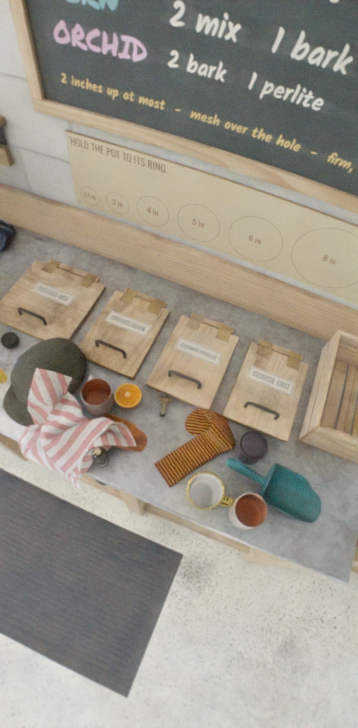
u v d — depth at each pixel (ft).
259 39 1.946
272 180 2.612
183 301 3.904
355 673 4.722
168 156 2.852
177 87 2.337
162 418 3.249
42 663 4.455
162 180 3.024
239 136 2.467
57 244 4.138
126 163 3.010
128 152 2.911
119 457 3.041
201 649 4.722
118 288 3.905
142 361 3.445
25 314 3.559
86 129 2.907
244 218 3.037
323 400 3.015
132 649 4.635
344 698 4.567
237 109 2.318
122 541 5.299
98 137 2.932
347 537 2.892
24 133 3.162
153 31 2.102
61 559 5.087
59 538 5.219
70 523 5.342
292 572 5.316
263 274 3.505
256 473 2.940
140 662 4.579
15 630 4.591
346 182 2.443
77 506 5.484
